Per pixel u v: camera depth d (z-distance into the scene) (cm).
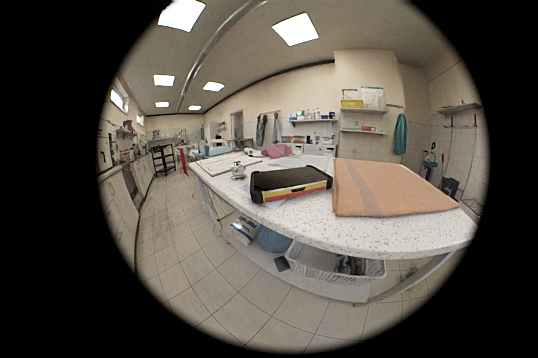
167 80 110.6
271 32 98.2
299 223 16.9
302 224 16.7
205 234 77.1
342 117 171.3
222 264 51.3
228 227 71.9
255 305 24.4
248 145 358.9
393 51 81.5
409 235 8.5
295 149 208.4
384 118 135.0
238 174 34.4
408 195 18.0
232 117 400.4
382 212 15.2
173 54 58.3
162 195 111.9
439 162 83.1
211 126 420.8
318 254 56.2
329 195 25.7
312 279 37.9
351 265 38.6
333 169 45.9
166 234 50.3
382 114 135.2
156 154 267.3
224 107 400.6
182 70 114.9
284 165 50.6
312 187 25.9
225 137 431.2
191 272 30.6
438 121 78.7
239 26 71.2
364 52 113.2
